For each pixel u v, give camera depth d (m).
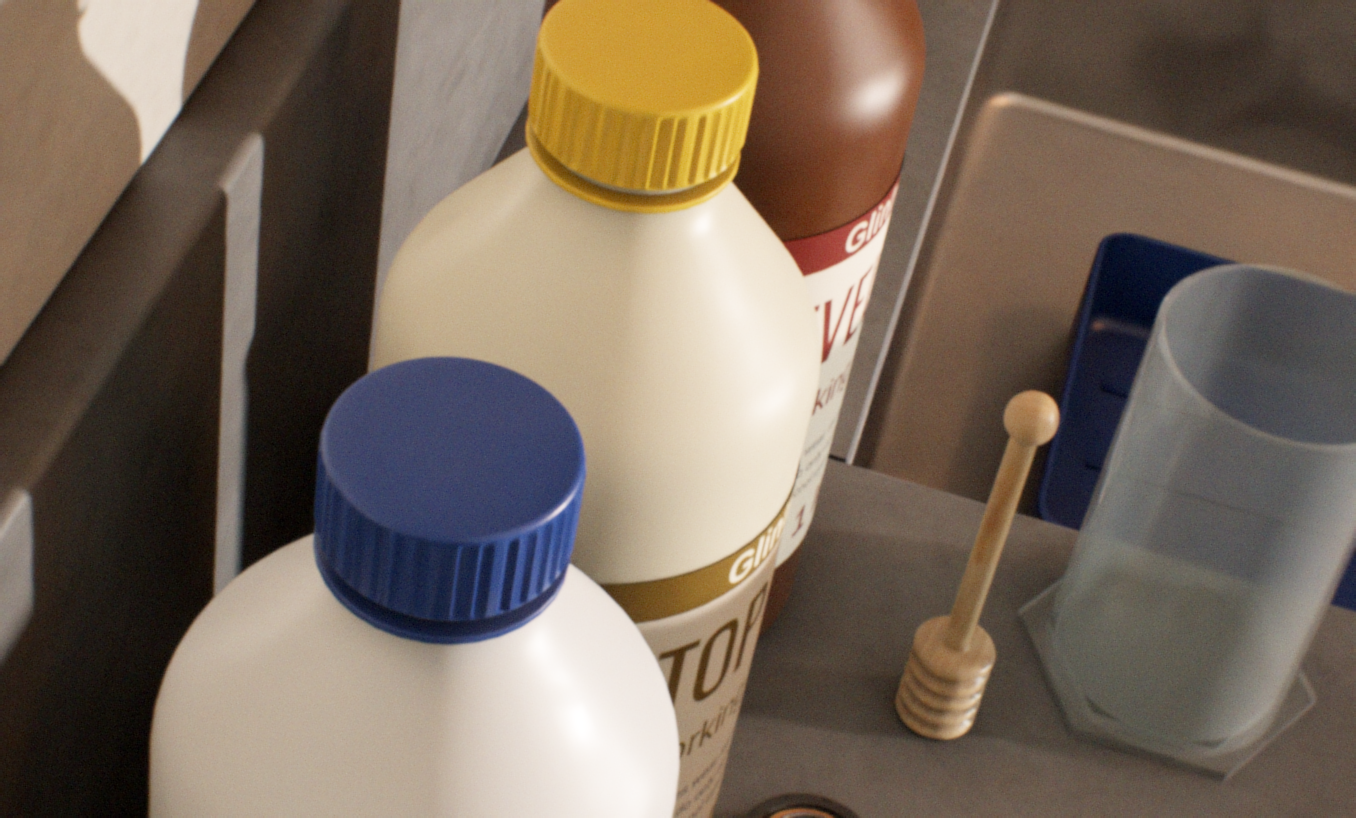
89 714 0.540
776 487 0.496
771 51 0.540
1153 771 0.666
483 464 0.375
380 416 0.379
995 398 1.026
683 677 0.514
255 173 0.546
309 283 0.617
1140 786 0.661
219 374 0.563
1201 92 1.143
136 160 0.521
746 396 0.474
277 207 0.570
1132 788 0.661
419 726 0.386
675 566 0.488
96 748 0.552
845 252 0.579
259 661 0.397
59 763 0.529
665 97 0.444
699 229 0.467
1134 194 1.133
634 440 0.466
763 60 0.540
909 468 0.991
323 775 0.388
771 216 0.559
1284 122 1.142
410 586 0.371
